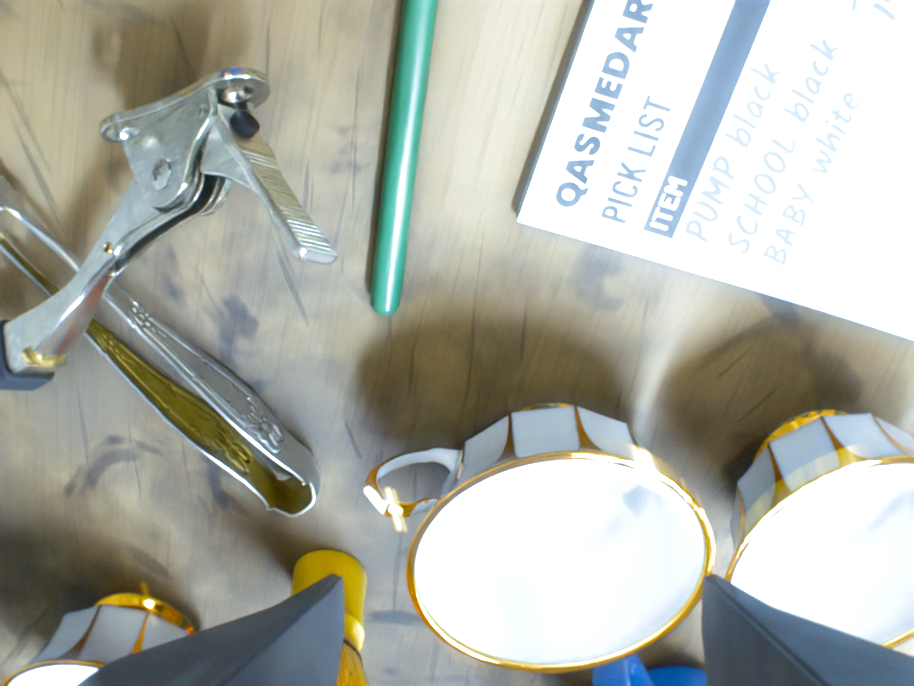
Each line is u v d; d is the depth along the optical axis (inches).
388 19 10.94
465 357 13.34
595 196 11.86
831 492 14.17
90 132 11.59
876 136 11.39
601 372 13.48
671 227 12.07
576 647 13.28
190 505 14.73
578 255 12.54
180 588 15.69
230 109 10.33
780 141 11.46
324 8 10.86
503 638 13.26
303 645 6.26
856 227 12.05
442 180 12.00
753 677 5.77
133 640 14.22
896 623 13.23
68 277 12.65
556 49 11.14
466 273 12.67
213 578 15.55
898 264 12.33
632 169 11.67
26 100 11.33
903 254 12.25
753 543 14.09
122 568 15.47
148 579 15.59
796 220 12.01
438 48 11.13
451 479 12.96
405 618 16.01
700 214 11.98
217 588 15.67
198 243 12.42
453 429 13.97
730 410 13.83
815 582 14.11
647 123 11.36
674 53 10.91
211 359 13.22
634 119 11.34
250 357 13.32
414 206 12.18
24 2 10.68
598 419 12.67
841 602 13.77
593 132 11.43
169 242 12.40
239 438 13.78
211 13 10.86
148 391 12.87
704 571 12.20
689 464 14.34
